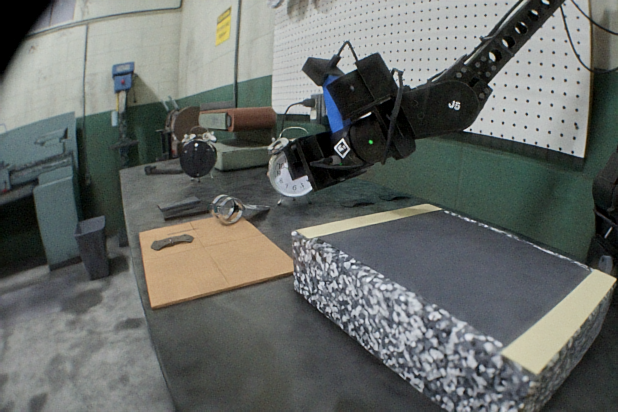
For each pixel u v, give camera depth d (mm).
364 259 349
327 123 1090
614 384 279
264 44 1355
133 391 1319
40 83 1973
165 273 458
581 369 306
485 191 727
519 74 558
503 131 627
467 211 779
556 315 261
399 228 432
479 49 368
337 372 314
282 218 694
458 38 634
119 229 3040
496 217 720
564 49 467
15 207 2215
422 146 836
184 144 972
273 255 526
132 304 1963
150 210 743
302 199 821
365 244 383
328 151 432
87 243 2060
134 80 2421
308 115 1199
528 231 665
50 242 2191
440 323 257
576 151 517
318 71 411
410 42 737
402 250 372
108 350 1537
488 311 269
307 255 394
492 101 625
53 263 2257
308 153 431
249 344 342
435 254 366
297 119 1263
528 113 571
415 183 885
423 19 685
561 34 458
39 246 2523
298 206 769
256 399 276
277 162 735
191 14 2327
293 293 438
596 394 271
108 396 1253
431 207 521
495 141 674
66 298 1907
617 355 320
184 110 1652
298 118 1256
